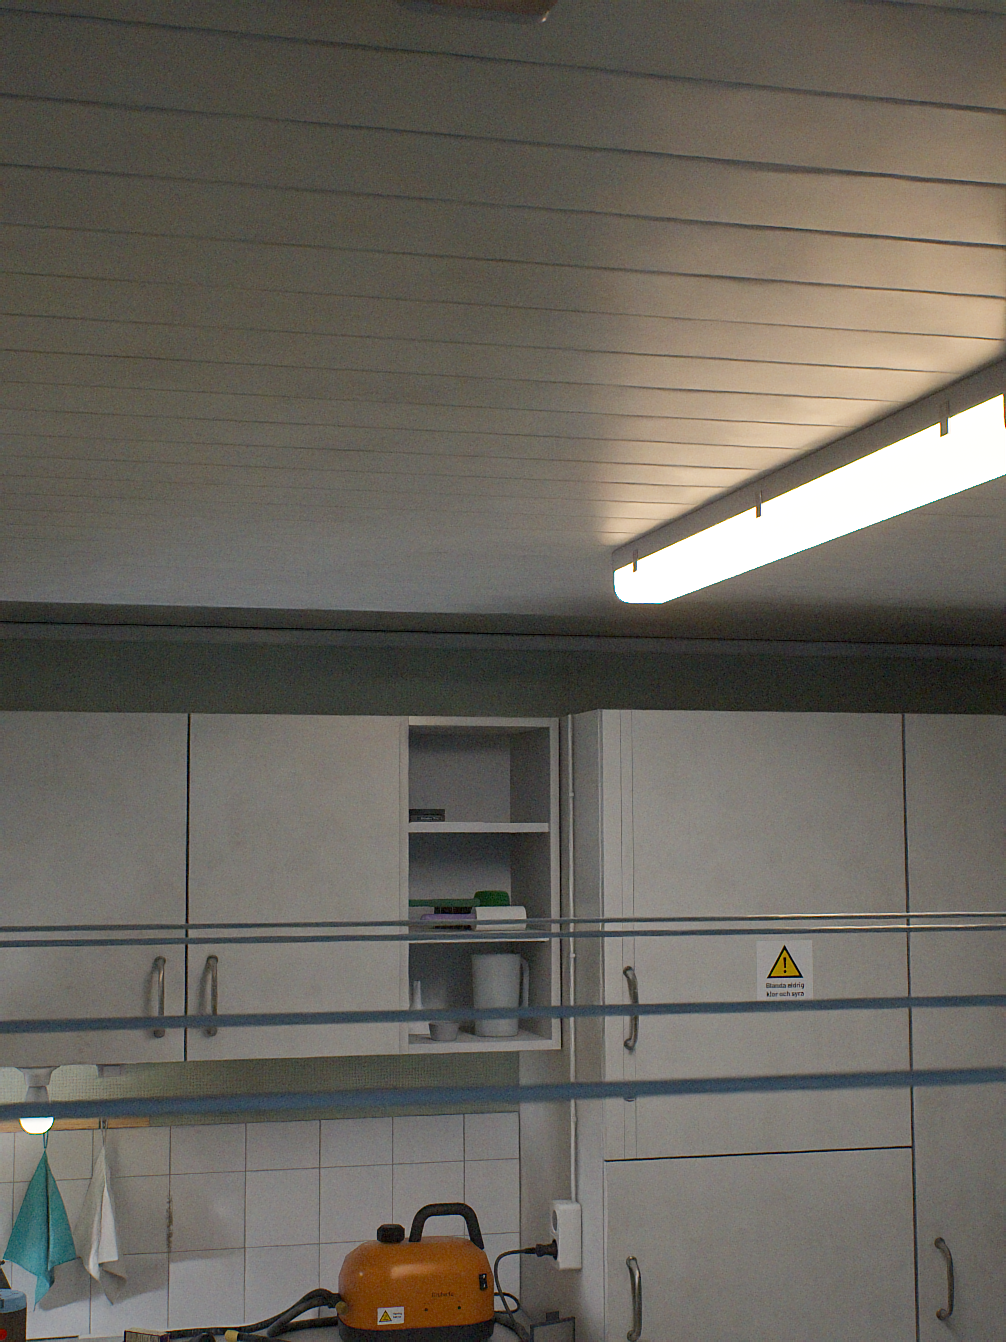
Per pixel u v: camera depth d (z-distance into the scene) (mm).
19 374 1795
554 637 4055
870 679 4242
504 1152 3936
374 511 2542
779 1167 3458
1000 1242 3552
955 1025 3568
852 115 1162
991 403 1770
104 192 1294
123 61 1078
